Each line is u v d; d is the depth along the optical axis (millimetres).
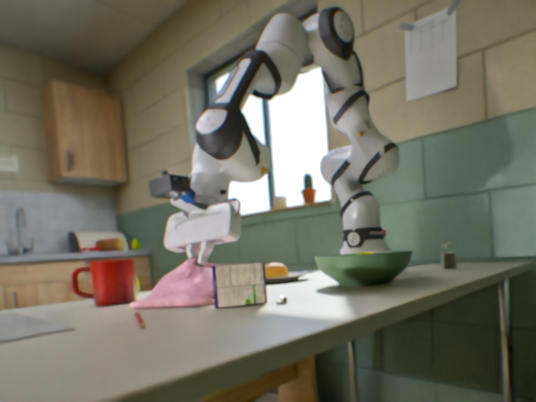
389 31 1531
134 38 2775
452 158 1407
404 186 1541
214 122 693
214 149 708
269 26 844
